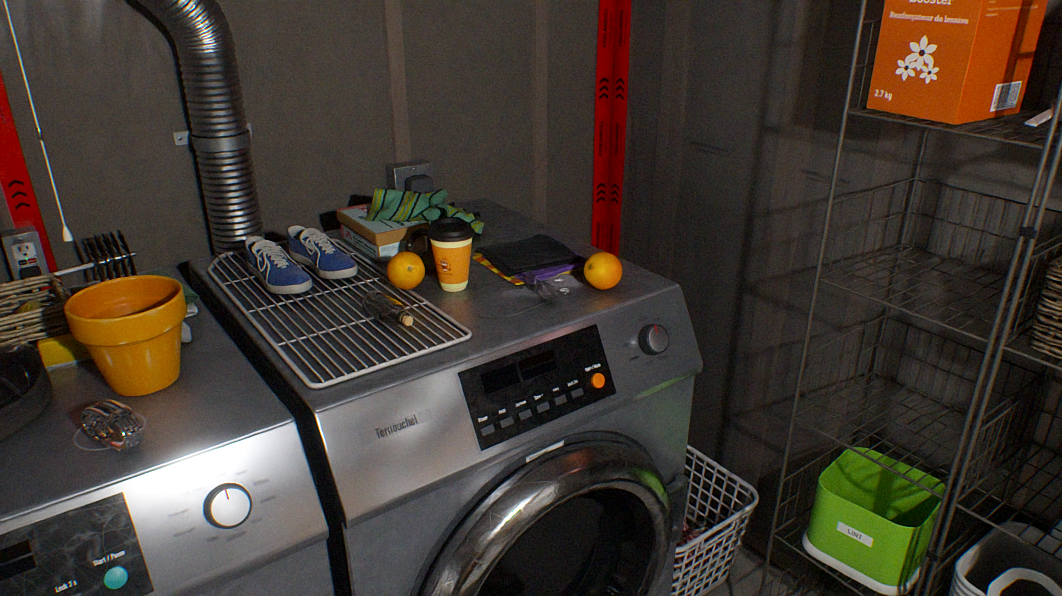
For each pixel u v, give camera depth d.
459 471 1.067
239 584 0.923
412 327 1.181
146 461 0.868
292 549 0.936
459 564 1.091
